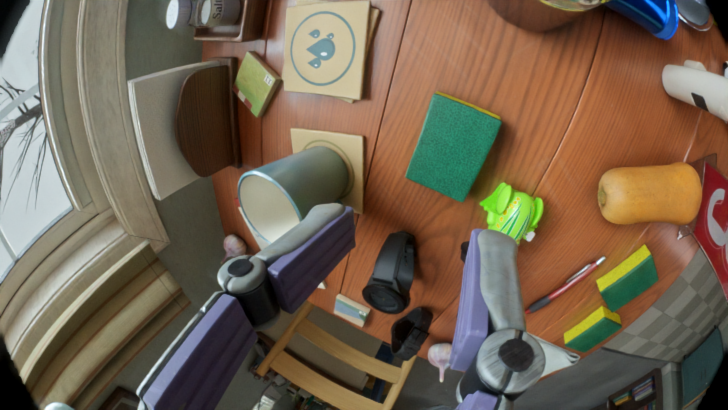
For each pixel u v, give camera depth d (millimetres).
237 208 415
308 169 206
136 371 328
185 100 214
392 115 214
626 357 870
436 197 236
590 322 199
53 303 115
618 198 117
